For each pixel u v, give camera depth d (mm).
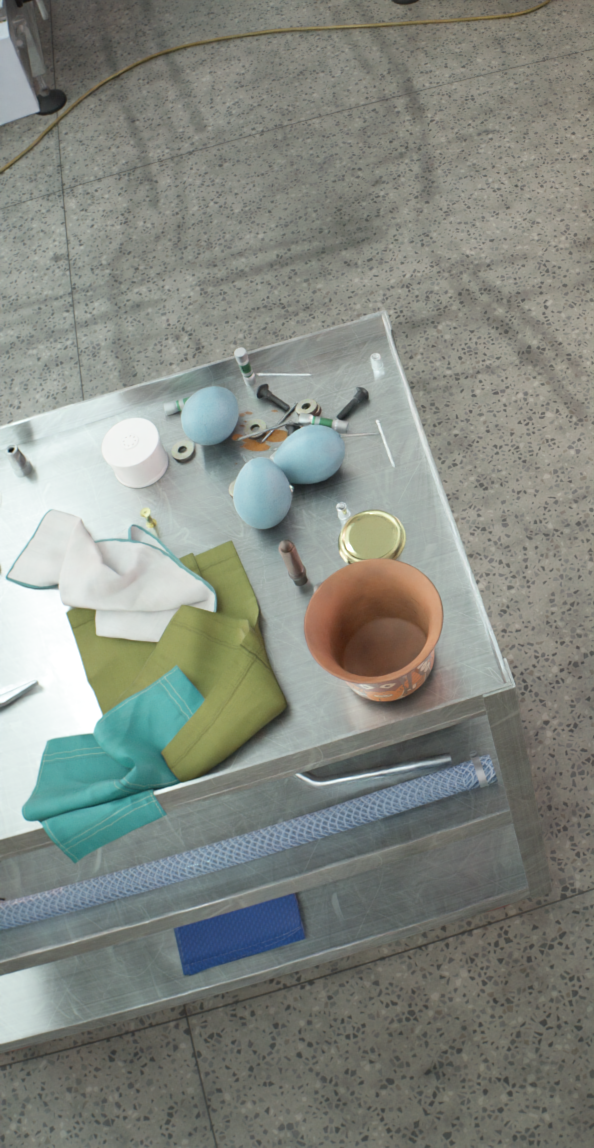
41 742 1145
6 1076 1653
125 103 2927
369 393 1383
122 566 1241
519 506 2227
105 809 1066
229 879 1380
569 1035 1702
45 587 1242
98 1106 1633
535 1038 1700
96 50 3064
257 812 1428
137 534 1279
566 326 2468
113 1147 1599
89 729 1153
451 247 2601
